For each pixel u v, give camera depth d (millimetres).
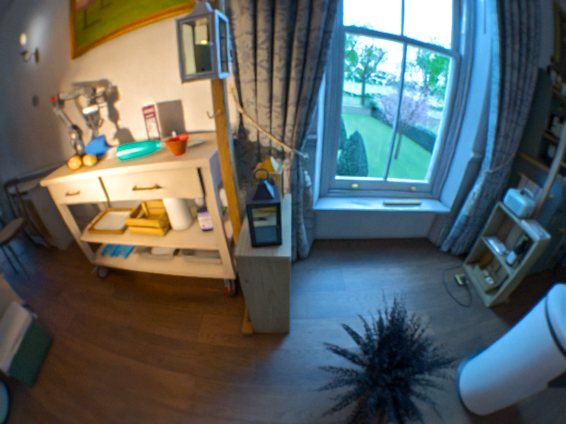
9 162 1090
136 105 1016
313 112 952
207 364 918
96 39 699
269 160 841
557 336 276
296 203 1243
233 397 791
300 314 1181
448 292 1219
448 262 1443
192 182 823
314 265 1490
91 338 901
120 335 969
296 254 1580
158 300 1213
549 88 590
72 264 1375
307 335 1072
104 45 755
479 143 1093
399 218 1589
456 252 1479
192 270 1206
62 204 932
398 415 549
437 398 694
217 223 968
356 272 1427
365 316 1149
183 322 1106
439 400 683
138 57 847
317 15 666
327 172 1432
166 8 687
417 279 1340
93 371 739
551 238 855
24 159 1110
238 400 781
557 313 315
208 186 856
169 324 1084
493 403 462
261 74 833
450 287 1250
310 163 1257
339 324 1119
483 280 1154
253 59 810
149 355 908
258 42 756
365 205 1449
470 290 1201
